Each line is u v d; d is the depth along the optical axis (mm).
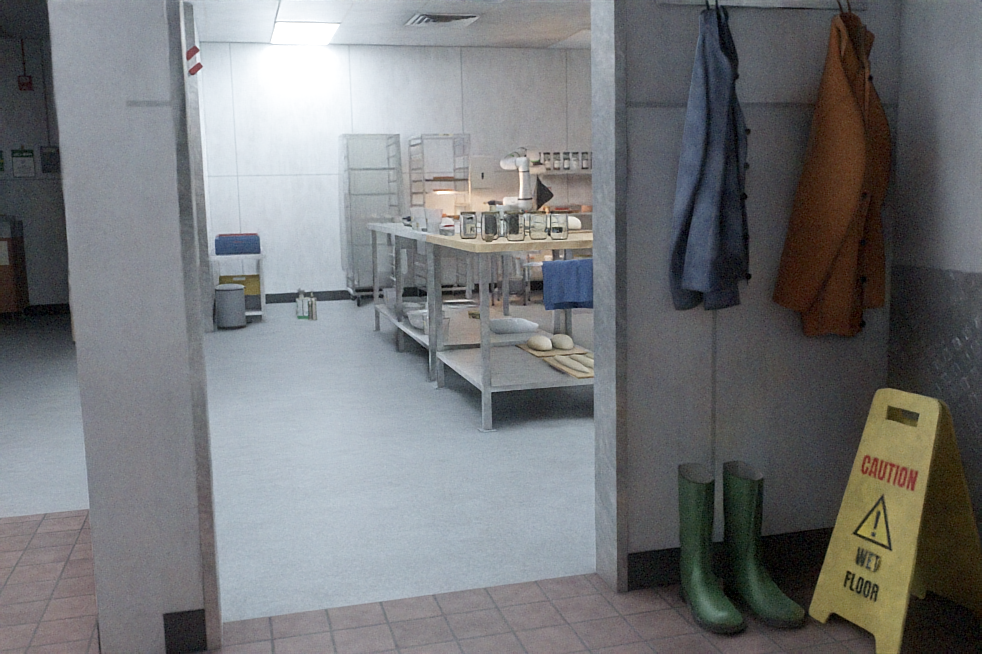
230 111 9836
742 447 2757
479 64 10462
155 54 2210
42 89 9347
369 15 8474
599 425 2752
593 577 2812
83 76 2176
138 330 2276
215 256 8509
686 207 2477
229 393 5569
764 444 2775
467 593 2719
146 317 2277
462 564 2932
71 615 2633
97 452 2286
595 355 2751
